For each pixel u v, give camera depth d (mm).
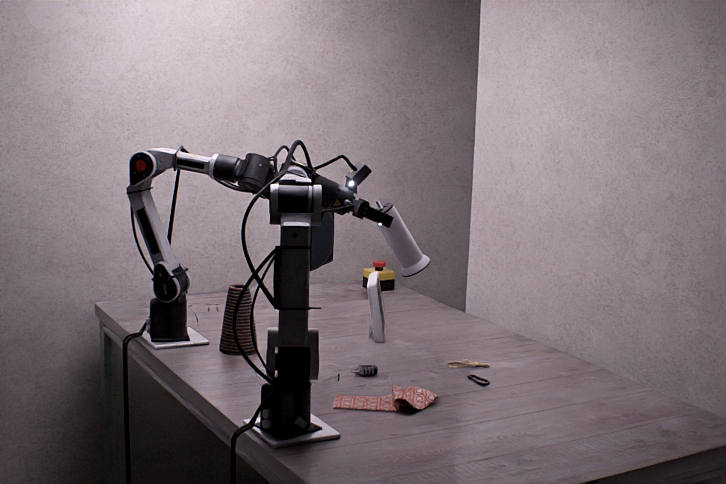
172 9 2814
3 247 2704
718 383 2156
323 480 1703
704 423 2011
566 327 2592
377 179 3225
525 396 2159
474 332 2640
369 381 2226
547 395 2168
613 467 1786
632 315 2383
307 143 3088
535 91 2642
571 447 1879
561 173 2576
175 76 2854
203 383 2165
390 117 3208
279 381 1884
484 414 2045
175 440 3050
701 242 2182
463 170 3373
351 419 1993
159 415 3011
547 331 2659
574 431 1961
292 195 1876
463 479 1726
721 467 1928
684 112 2200
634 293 2373
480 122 2858
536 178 2663
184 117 2889
